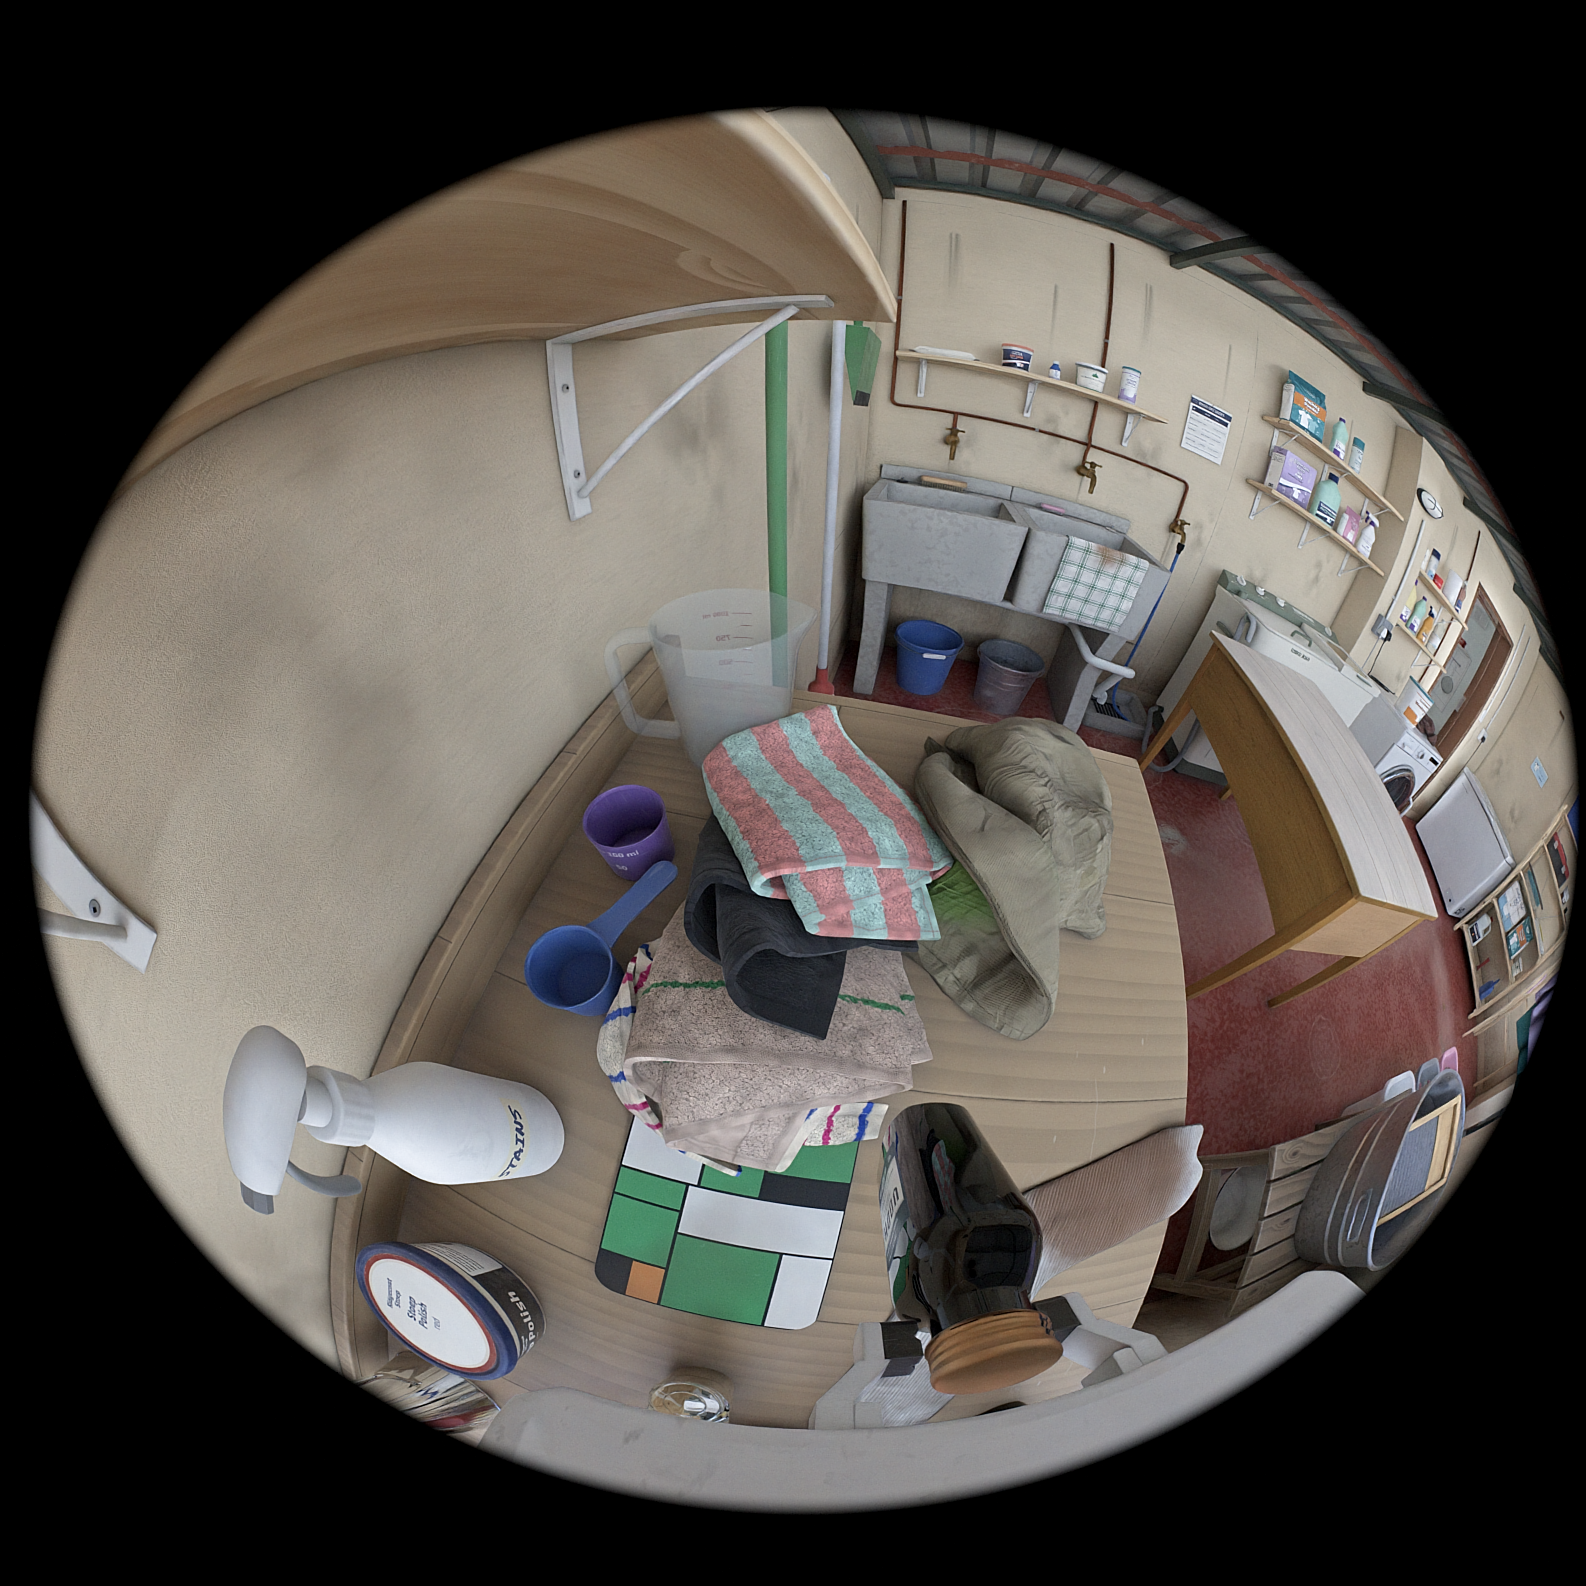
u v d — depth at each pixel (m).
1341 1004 0.941
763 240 0.059
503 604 0.258
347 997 0.177
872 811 0.305
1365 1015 0.867
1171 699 1.763
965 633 2.083
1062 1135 0.230
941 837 0.289
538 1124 0.201
